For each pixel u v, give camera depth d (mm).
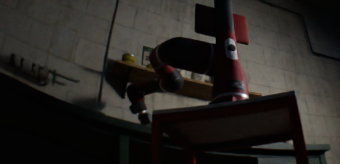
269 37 3429
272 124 1040
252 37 3281
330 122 3028
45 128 1295
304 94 3116
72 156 1501
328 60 3738
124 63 2010
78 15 2285
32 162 1286
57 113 1057
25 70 1572
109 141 1342
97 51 2192
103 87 2012
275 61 3222
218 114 882
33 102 999
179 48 1174
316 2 4300
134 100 1752
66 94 1798
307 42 3749
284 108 948
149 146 1382
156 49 1329
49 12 2115
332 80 3518
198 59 1202
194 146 1145
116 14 2504
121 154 1118
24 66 1563
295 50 3522
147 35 2573
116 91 2072
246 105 888
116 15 2499
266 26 3529
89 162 1556
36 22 1974
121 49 2335
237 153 1448
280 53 3349
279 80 3066
